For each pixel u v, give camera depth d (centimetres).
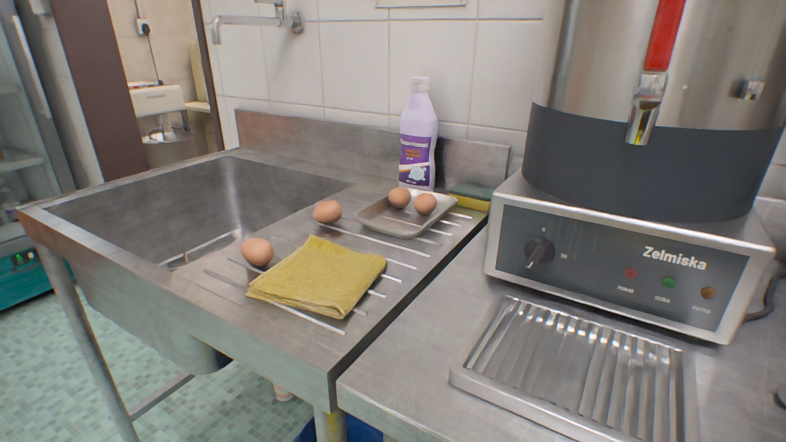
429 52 84.9
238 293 56.3
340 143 104.5
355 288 54.5
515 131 81.9
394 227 69.8
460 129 87.8
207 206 117.4
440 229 74.9
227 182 120.7
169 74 282.3
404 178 90.6
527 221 51.9
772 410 38.7
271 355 47.3
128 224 99.3
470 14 77.8
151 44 267.2
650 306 47.8
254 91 116.3
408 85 90.3
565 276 52.0
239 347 50.9
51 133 179.7
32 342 168.9
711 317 44.6
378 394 40.7
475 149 85.8
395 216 79.7
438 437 36.9
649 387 41.0
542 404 37.0
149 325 75.0
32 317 183.9
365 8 88.7
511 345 46.6
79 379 151.2
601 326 46.9
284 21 94.9
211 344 55.0
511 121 81.4
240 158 116.6
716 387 41.4
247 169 116.7
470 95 84.0
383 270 62.0
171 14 273.2
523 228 52.6
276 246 68.7
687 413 35.9
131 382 150.4
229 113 125.6
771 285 57.0
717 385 41.6
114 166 190.6
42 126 176.2
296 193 109.4
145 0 257.2
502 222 53.8
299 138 111.5
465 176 89.5
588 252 49.3
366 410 41.3
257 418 137.1
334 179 100.4
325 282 56.6
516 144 82.7
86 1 165.1
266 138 118.4
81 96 172.1
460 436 36.5
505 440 36.1
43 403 140.8
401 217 79.3
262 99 115.9
